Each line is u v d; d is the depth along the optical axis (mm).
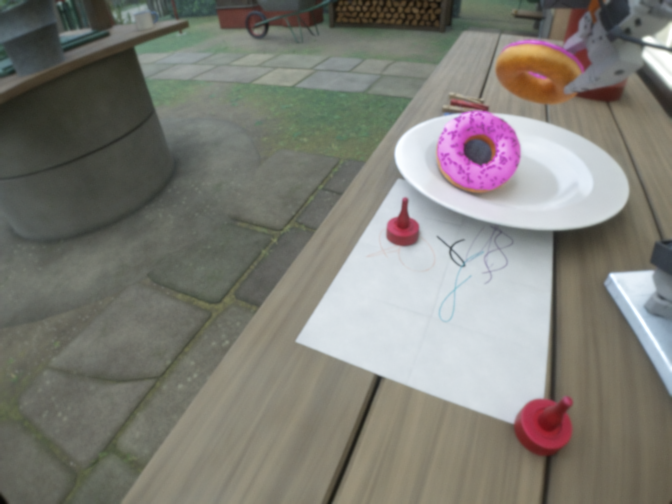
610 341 302
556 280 365
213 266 1550
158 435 1016
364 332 327
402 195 487
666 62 855
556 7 286
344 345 318
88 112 1519
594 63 317
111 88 1584
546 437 233
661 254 276
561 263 378
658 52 915
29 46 1159
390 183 511
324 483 236
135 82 1744
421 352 309
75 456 961
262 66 3896
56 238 1742
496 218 375
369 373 297
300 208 1846
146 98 1871
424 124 559
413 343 316
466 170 430
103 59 1505
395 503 224
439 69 908
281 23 5754
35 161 1471
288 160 2227
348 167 2124
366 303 352
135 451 979
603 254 384
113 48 1455
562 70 365
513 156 428
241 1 5562
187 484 237
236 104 3027
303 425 267
